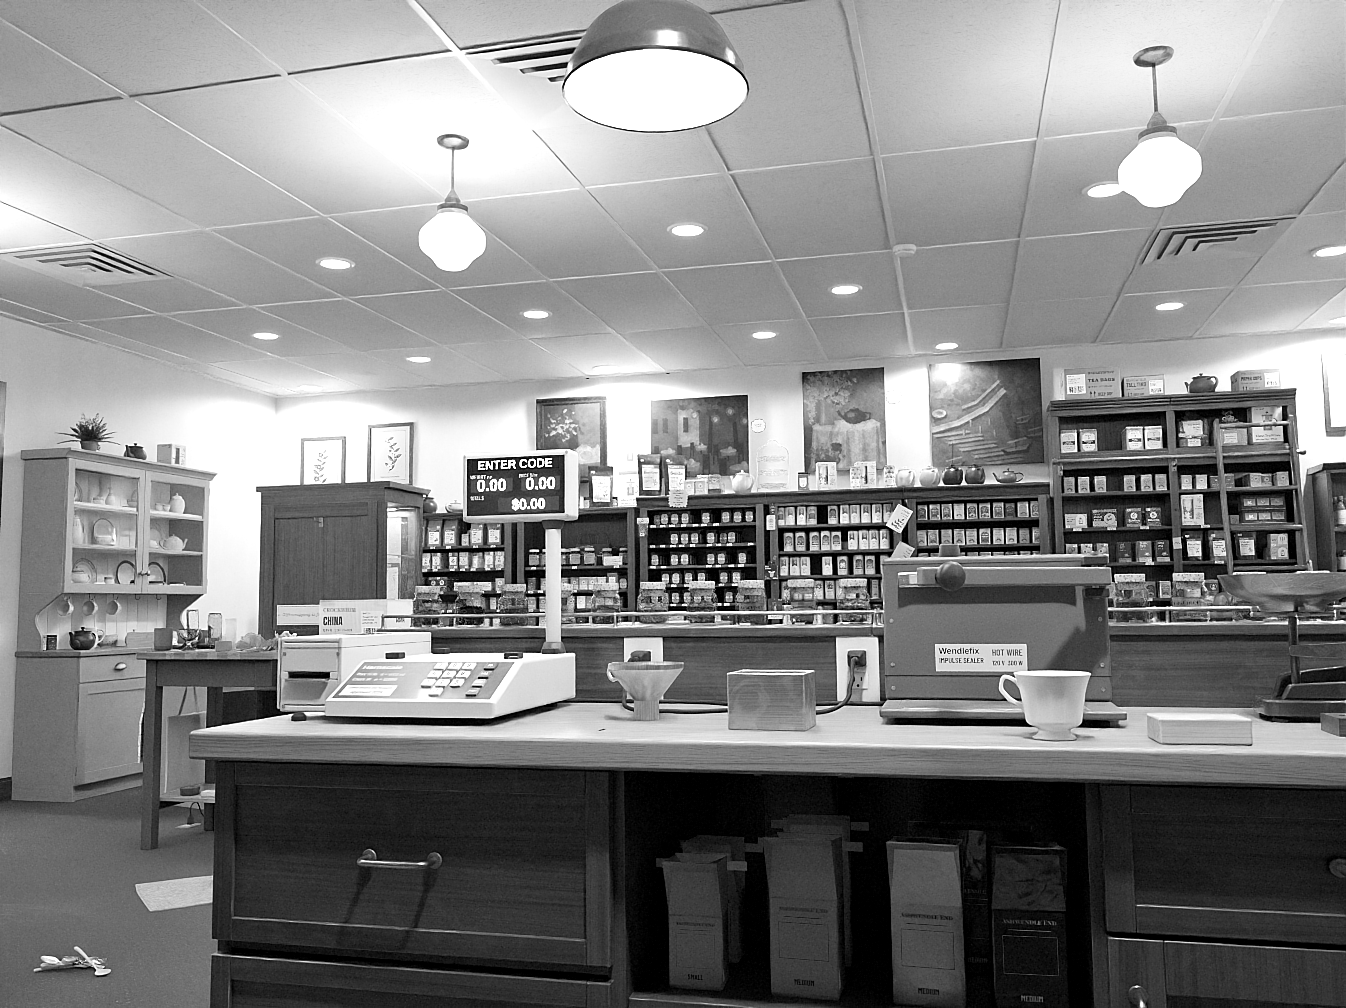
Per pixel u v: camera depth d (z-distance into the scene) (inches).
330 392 357.99
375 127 161.68
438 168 177.00
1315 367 289.98
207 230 203.93
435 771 59.42
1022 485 292.11
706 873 58.10
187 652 202.67
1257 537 288.93
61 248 212.55
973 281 243.05
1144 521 289.73
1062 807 64.75
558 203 193.00
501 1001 57.69
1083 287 248.51
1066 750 50.72
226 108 155.00
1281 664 67.60
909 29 135.81
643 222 203.20
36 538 262.81
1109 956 50.62
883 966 61.45
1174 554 282.83
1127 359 301.53
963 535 297.21
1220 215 202.87
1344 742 51.32
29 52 138.96
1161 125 139.18
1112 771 50.15
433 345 296.29
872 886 75.58
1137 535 296.10
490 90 150.02
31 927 153.66
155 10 129.53
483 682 64.18
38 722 258.31
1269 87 152.28
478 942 58.02
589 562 323.08
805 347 303.75
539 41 137.13
